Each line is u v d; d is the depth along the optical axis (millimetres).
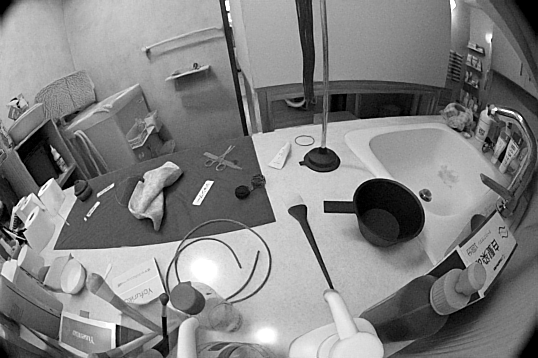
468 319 78
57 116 717
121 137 1023
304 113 2421
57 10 420
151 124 1359
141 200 380
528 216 116
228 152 499
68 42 745
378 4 421
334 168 402
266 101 689
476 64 1184
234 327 180
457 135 455
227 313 156
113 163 1119
